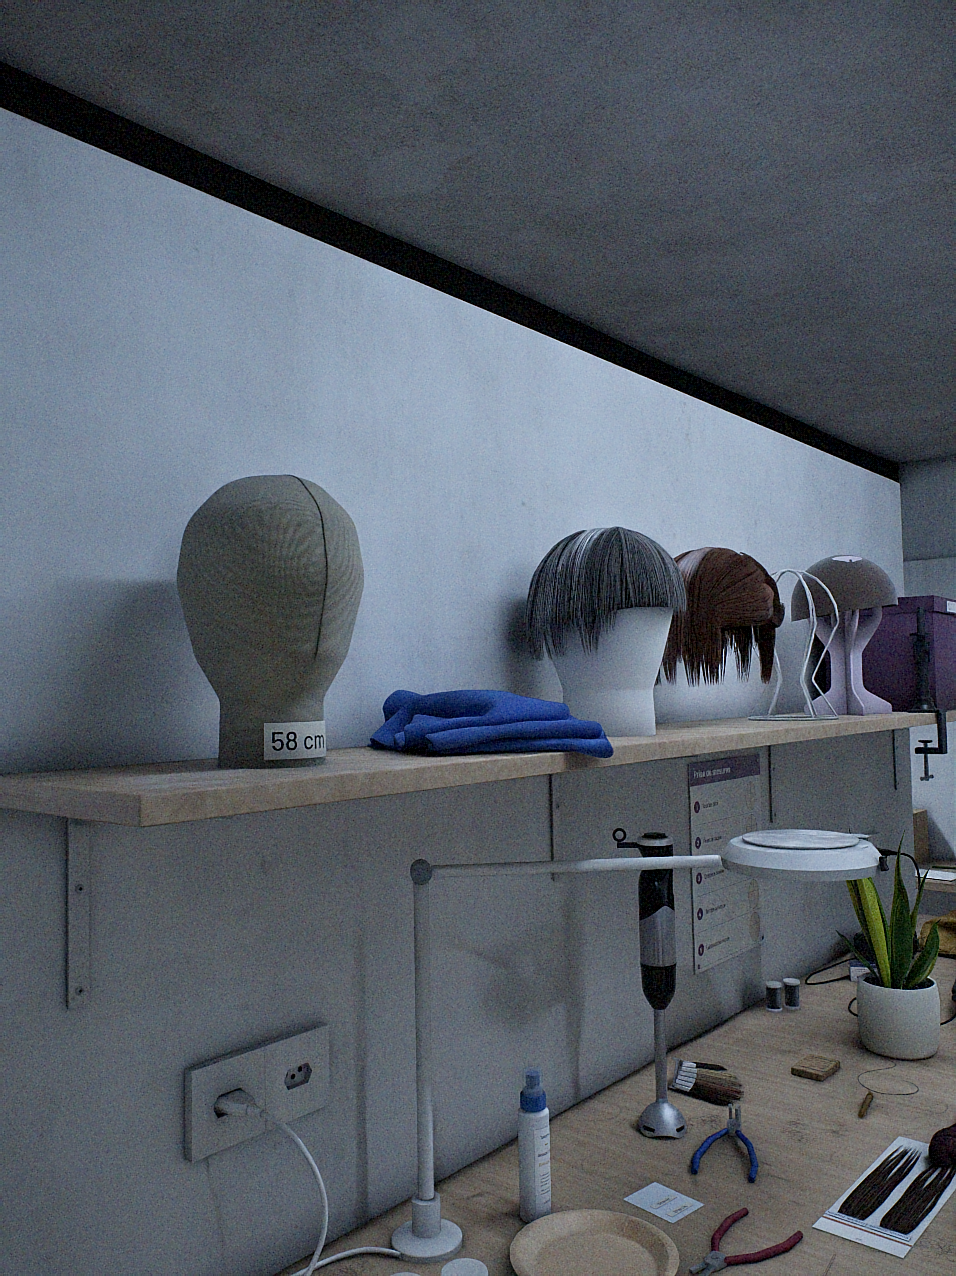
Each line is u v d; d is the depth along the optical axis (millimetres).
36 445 915
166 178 1031
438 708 1098
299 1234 1097
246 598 855
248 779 776
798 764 2142
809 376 2915
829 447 3607
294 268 1154
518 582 1441
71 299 946
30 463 910
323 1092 1114
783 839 1167
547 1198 1160
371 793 831
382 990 1206
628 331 2514
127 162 998
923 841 3942
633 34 1365
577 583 1294
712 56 1416
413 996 1245
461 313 1373
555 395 1531
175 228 1036
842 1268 1055
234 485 899
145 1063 968
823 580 1929
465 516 1360
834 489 2367
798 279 2209
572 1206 1192
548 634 1322
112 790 709
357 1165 1164
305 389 1158
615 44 1386
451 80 1460
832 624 2046
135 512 987
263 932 1079
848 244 2036
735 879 1893
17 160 913
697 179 1762
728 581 1492
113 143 1524
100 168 975
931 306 2385
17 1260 869
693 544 1837
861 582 1910
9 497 894
